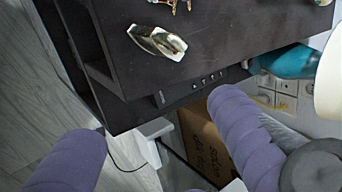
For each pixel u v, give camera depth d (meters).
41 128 0.697
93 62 0.297
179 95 0.403
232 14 0.275
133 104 0.367
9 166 0.673
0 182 0.670
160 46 0.175
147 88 0.227
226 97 0.065
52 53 0.512
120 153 0.912
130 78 0.212
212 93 0.072
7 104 0.625
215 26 0.262
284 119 0.806
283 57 0.446
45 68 0.657
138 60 0.212
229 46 0.288
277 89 0.759
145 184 1.052
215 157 0.942
